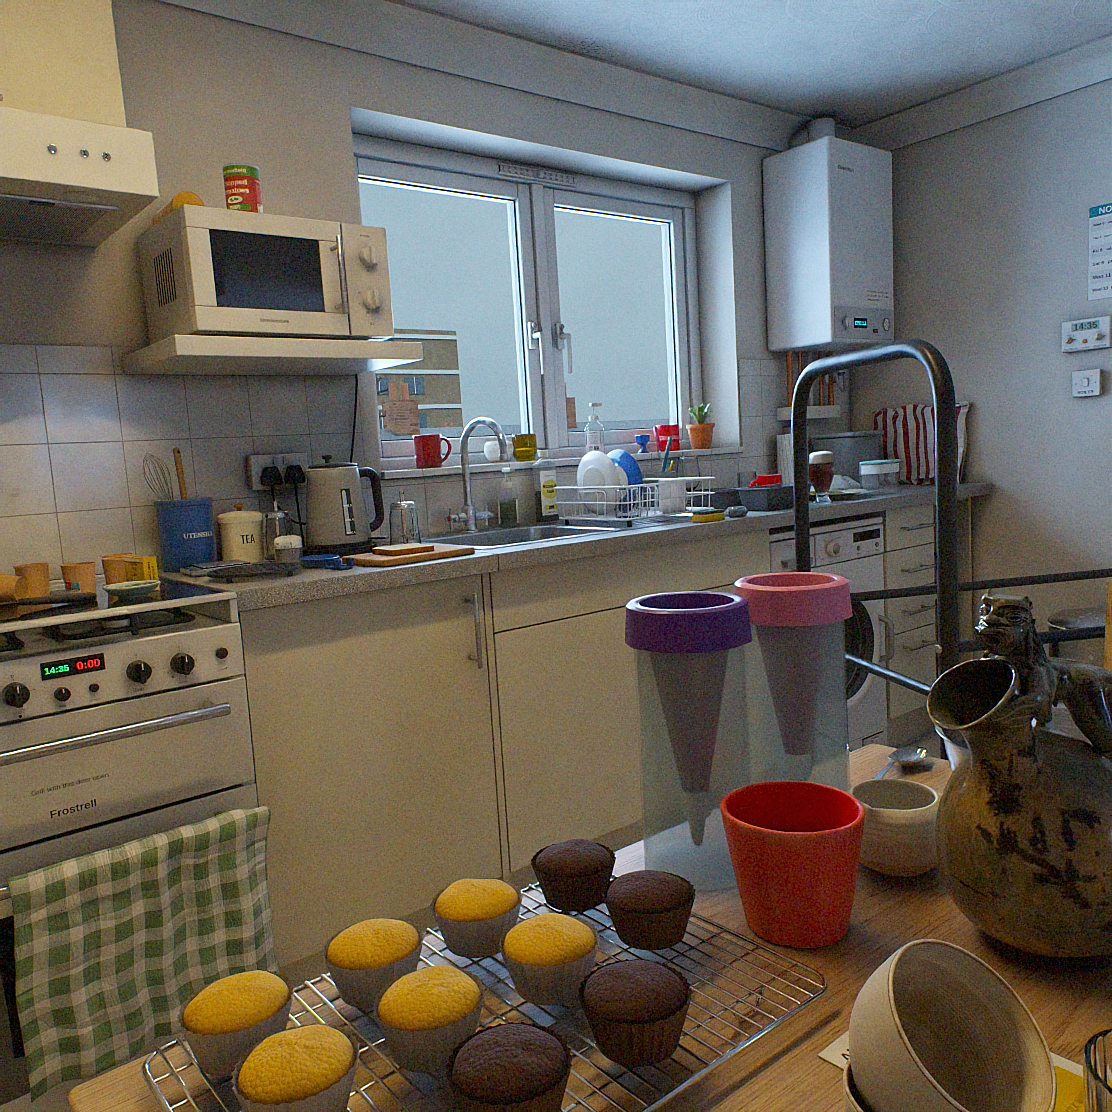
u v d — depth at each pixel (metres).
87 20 1.781
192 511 2.098
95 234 1.984
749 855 0.702
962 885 0.666
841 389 3.648
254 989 0.588
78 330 2.084
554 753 2.269
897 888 0.787
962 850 0.663
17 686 1.442
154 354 1.953
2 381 1.993
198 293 1.894
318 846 1.893
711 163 3.319
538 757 2.238
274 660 1.815
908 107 3.465
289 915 1.862
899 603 3.193
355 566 2.005
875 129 3.624
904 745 3.373
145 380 2.168
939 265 3.543
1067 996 0.631
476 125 2.702
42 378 2.038
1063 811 0.625
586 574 2.305
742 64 2.962
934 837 0.779
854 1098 0.475
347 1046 0.536
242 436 2.313
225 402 2.283
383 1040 0.600
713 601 0.850
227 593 1.667
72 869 1.467
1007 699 0.619
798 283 3.415
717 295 3.489
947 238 3.508
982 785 0.659
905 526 3.193
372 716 1.954
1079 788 0.630
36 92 1.734
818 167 3.299
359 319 2.115
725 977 0.641
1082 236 3.158
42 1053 1.456
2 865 1.467
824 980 0.634
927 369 1.413
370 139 2.682
